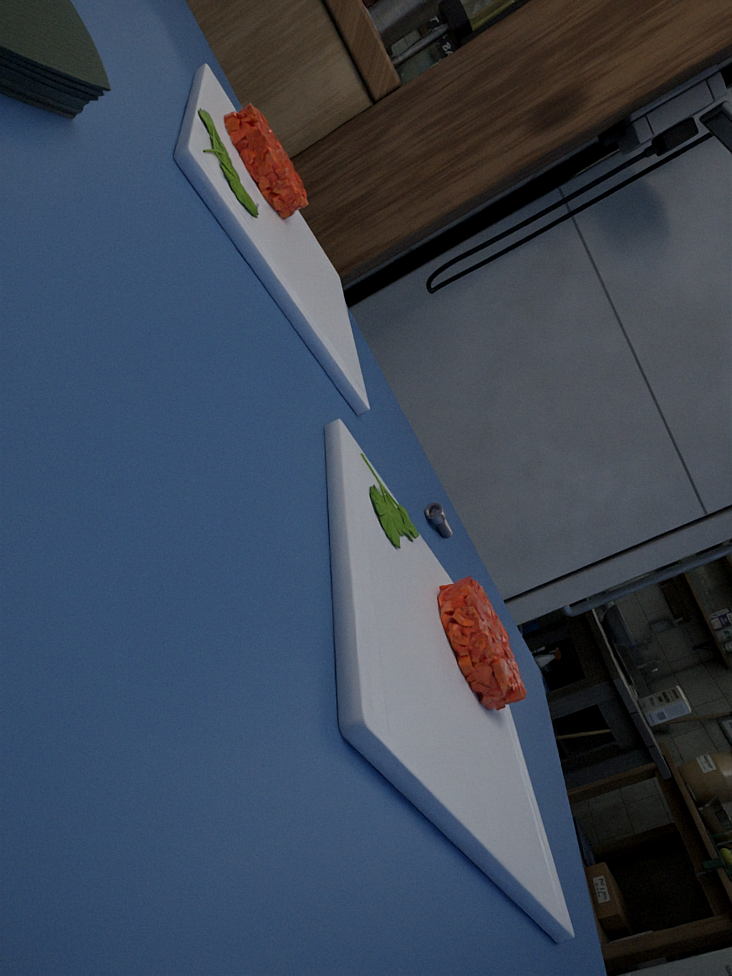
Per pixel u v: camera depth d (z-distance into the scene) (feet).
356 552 1.172
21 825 0.431
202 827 0.580
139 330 0.899
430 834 1.020
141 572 0.664
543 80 2.647
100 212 0.956
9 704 0.462
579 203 3.767
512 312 3.984
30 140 0.863
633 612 17.152
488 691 1.477
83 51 0.943
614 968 9.935
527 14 2.591
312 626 0.973
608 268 3.842
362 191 2.858
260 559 0.918
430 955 0.847
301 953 0.623
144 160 1.229
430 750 1.064
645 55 2.576
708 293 3.807
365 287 5.017
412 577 1.456
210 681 0.686
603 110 2.648
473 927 1.008
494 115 2.706
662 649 17.332
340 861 0.755
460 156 2.766
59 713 0.497
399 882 0.860
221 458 0.951
